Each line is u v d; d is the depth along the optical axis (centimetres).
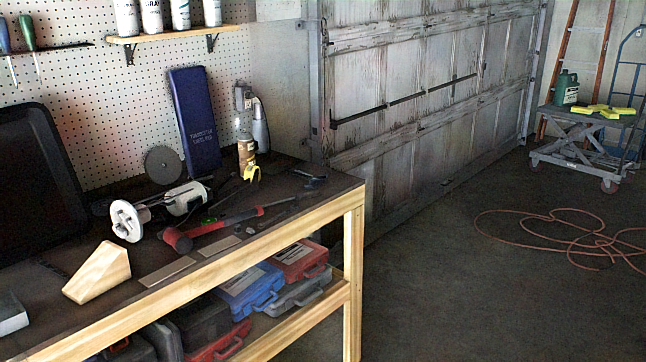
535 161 441.3
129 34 164.2
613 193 402.7
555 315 263.7
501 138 472.2
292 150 256.5
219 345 170.0
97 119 172.3
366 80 285.0
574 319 260.5
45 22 152.3
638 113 366.9
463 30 358.4
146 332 160.1
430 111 352.2
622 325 255.8
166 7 180.9
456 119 384.5
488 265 308.3
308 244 212.9
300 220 172.7
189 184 170.6
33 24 149.9
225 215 169.2
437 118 360.3
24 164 153.2
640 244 329.3
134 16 163.8
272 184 193.4
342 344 245.2
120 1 159.9
